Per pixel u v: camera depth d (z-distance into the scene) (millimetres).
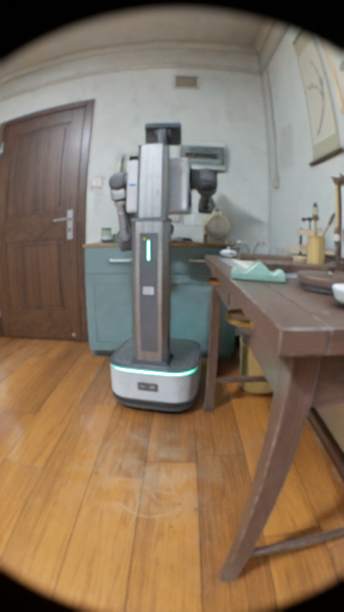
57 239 2121
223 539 669
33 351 2068
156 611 392
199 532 705
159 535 690
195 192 2016
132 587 476
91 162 1949
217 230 1937
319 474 909
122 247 1480
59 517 705
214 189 1334
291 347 279
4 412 1251
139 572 536
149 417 1359
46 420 1252
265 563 550
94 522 715
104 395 1538
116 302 1892
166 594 459
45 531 628
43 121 1821
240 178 1978
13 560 461
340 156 922
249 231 2087
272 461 358
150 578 516
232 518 757
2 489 756
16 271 2188
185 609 403
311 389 326
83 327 2292
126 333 1948
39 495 784
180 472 993
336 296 357
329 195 1093
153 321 1288
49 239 2117
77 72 1678
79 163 1949
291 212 1604
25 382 1591
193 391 1372
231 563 463
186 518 766
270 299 400
